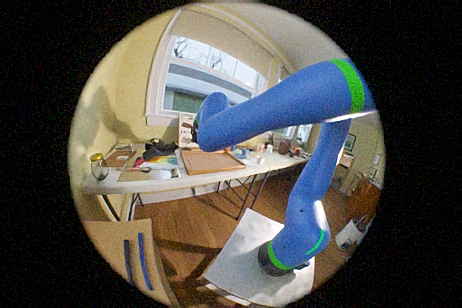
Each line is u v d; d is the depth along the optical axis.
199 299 0.284
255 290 0.154
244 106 0.193
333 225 0.966
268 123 0.183
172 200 1.110
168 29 0.373
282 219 1.131
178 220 0.891
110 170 0.324
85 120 0.194
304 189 0.296
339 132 0.201
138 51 0.376
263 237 0.351
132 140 0.673
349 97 0.076
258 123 0.190
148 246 0.148
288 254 0.174
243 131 0.211
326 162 0.242
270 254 0.228
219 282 0.178
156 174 0.414
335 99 0.093
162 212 0.916
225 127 0.219
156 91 0.618
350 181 1.884
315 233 0.145
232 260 0.253
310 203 0.237
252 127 0.199
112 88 0.375
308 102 0.122
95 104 0.247
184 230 0.810
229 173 0.578
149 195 0.941
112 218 0.386
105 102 0.345
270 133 1.620
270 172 2.237
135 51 0.361
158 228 0.740
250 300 0.120
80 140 0.177
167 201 1.073
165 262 0.260
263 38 0.766
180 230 0.798
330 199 1.674
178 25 0.375
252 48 0.777
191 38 0.497
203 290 0.362
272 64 1.033
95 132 0.301
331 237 0.771
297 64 1.172
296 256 0.156
